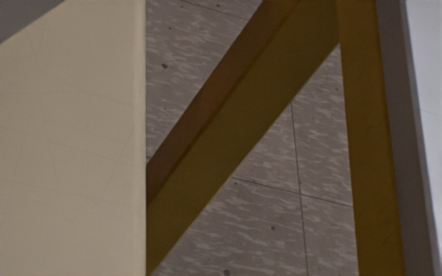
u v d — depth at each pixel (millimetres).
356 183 390
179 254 1486
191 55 1704
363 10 423
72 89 328
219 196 1571
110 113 329
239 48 528
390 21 398
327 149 1711
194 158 561
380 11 407
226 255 1517
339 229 1629
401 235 356
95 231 303
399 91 378
